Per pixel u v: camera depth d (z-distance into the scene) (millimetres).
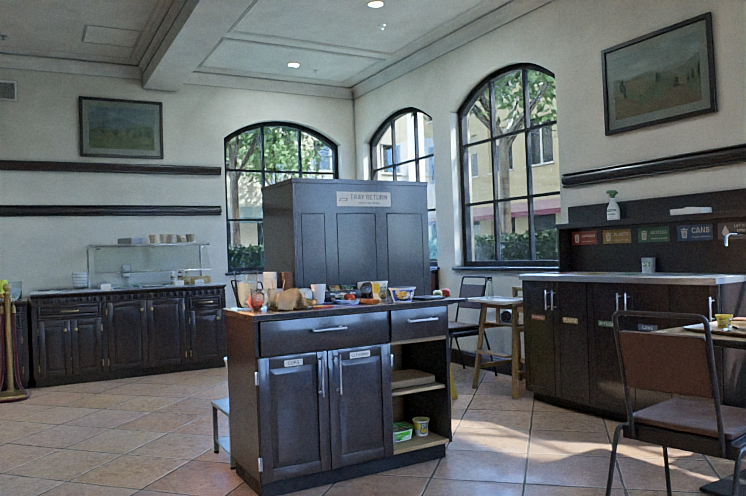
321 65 6759
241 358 2956
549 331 4273
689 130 3873
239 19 5318
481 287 5464
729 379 3225
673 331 2709
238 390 3016
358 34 5834
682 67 3884
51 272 6117
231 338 3093
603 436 3551
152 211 6590
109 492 2936
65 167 6164
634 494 2693
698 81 3792
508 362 5094
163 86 6545
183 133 6792
